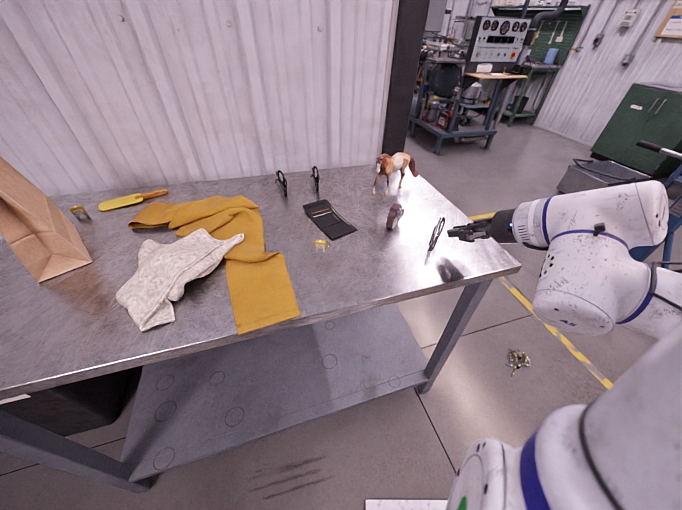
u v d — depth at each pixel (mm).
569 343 1568
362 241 759
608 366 1472
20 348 489
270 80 880
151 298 551
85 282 609
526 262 2088
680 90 2935
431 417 1250
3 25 646
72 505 986
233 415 1064
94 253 681
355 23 851
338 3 794
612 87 3797
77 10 666
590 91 4048
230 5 742
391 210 768
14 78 703
